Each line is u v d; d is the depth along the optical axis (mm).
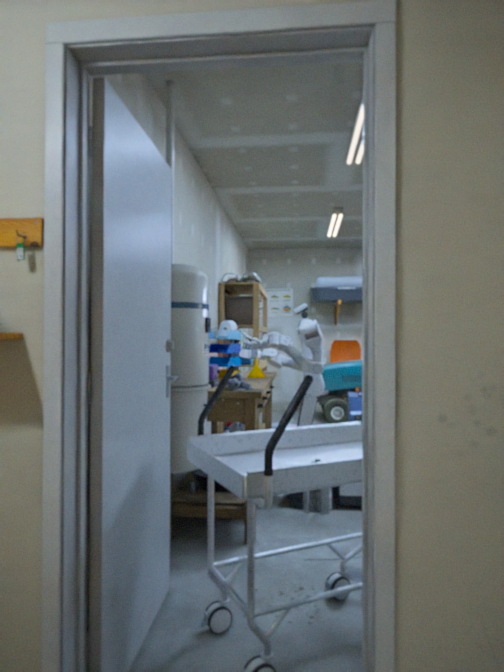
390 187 1253
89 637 1502
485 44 1245
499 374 1235
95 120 1514
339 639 1952
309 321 3499
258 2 1307
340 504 3405
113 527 1596
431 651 1247
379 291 1254
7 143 1379
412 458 1256
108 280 1547
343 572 2262
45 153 1352
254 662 1658
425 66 1260
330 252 8012
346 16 1268
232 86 2887
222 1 1317
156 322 2091
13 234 1356
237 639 1949
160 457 2161
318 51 1367
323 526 3126
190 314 2423
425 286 1256
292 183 4688
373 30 1275
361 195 5073
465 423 1243
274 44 1346
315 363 3420
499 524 1232
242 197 5160
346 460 1687
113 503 1596
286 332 8077
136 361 1826
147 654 1855
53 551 1340
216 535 2977
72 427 1401
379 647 1247
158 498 2131
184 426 2415
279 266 8098
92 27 1341
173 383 2391
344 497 3405
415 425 1256
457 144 1250
